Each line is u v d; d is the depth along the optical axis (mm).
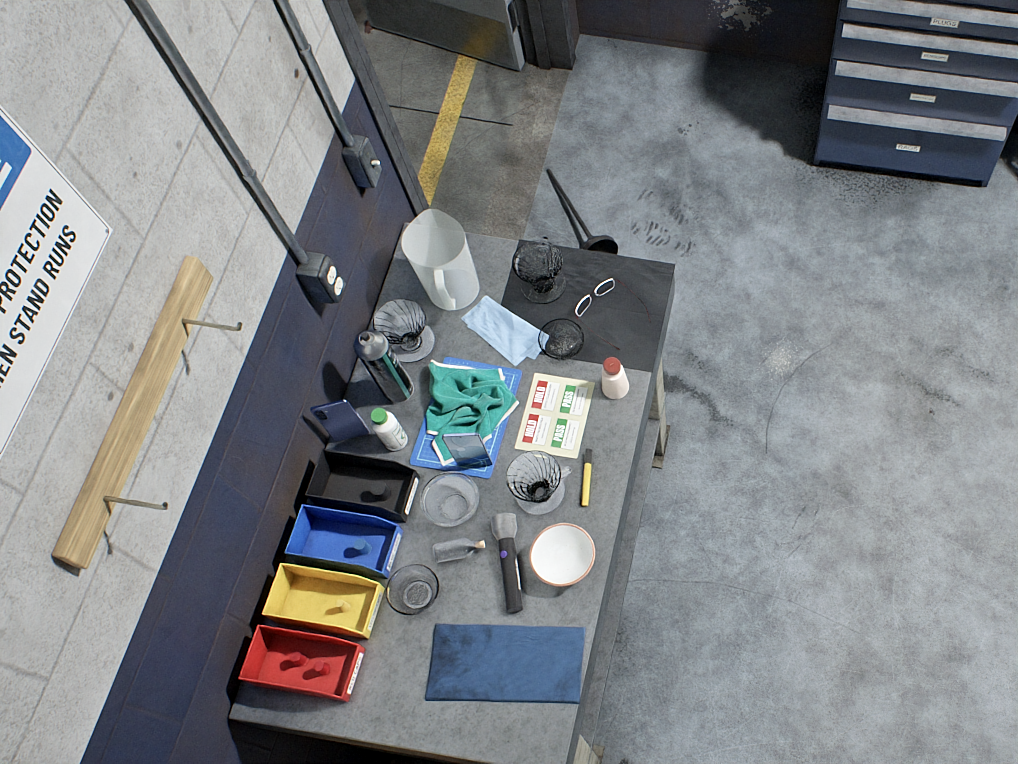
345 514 2066
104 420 1476
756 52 3789
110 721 1609
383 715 1969
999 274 3439
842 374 3286
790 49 3748
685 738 2825
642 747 2815
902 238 3498
